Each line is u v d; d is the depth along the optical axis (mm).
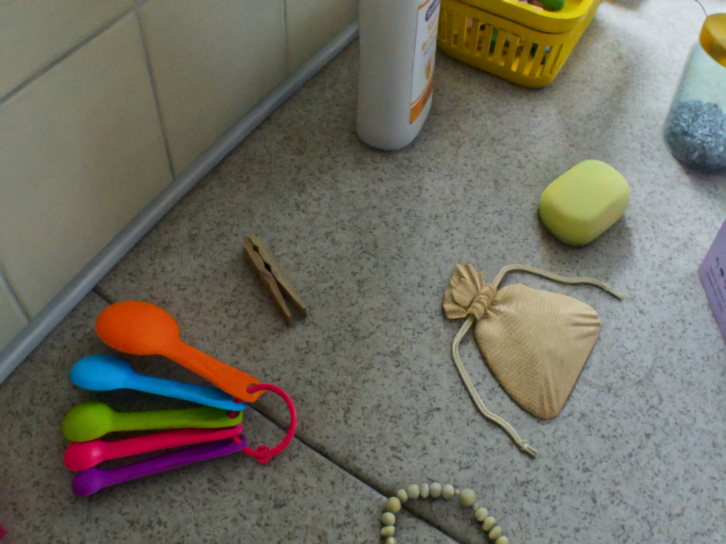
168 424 353
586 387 390
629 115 567
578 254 458
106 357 370
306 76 570
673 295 438
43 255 381
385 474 353
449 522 337
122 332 368
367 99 488
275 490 345
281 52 534
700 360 404
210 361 380
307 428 369
